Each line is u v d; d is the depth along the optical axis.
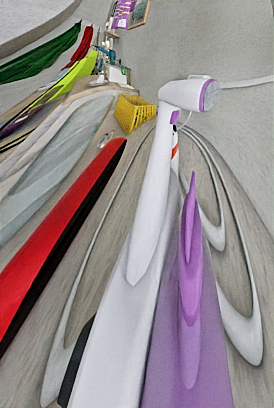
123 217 0.223
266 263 0.215
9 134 0.626
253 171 0.245
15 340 0.201
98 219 0.229
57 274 0.214
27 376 0.189
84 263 0.206
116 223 0.222
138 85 0.680
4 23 1.161
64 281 0.210
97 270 0.206
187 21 0.603
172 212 0.168
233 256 0.209
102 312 0.147
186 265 0.139
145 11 0.886
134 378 0.136
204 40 0.505
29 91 1.418
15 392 0.188
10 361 0.196
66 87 0.886
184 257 0.141
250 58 0.362
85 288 0.203
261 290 0.204
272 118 0.239
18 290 0.196
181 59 0.541
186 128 0.337
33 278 0.197
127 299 0.146
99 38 1.935
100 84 0.471
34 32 1.272
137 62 0.766
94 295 0.199
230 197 0.232
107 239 0.217
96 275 0.205
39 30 1.301
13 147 0.558
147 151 0.275
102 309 0.148
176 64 0.548
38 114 0.709
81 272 0.204
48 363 0.183
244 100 0.298
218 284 0.198
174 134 0.232
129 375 0.136
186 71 0.500
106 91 0.472
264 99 0.259
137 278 0.149
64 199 0.225
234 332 0.186
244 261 0.210
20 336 0.201
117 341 0.140
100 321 0.146
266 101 0.254
